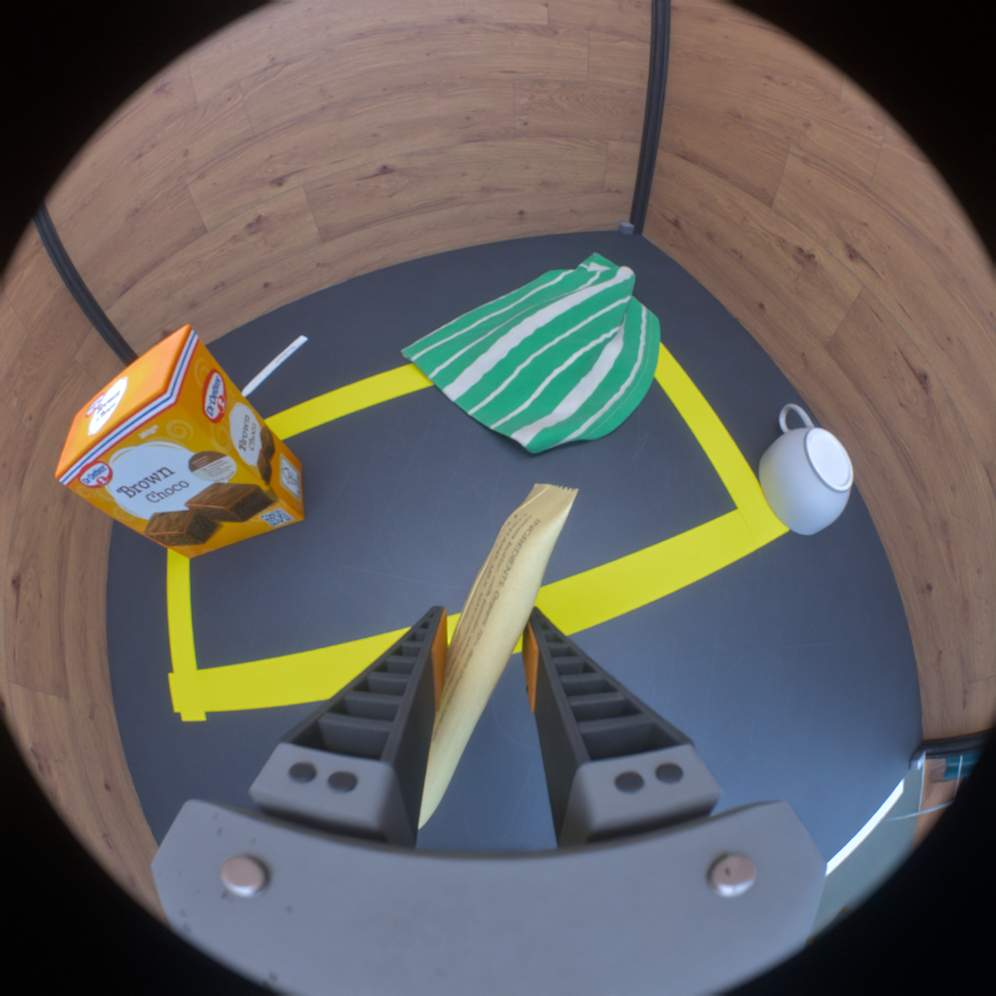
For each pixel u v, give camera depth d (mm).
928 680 154
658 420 320
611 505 286
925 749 112
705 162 286
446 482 300
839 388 272
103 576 259
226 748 201
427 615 114
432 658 92
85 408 138
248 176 248
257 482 226
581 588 259
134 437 141
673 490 289
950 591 144
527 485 296
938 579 164
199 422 163
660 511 282
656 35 144
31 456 148
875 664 197
